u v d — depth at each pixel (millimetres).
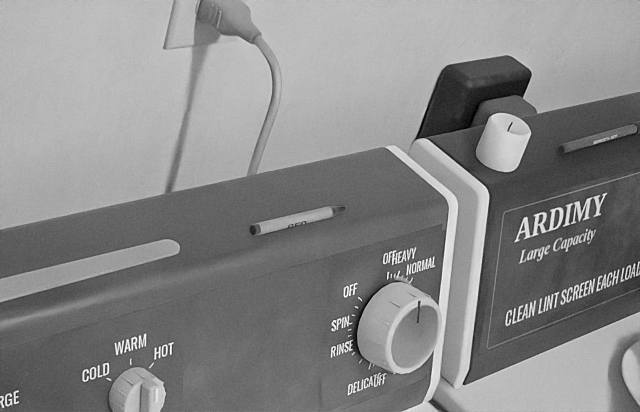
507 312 1042
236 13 881
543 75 1285
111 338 754
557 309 1095
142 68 907
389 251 910
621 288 1161
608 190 1093
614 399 1083
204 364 816
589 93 1374
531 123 1093
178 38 905
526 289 1051
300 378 886
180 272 782
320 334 887
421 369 981
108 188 960
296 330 868
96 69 878
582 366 1111
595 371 1110
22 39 819
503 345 1053
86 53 863
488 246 996
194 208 842
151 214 823
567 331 1120
